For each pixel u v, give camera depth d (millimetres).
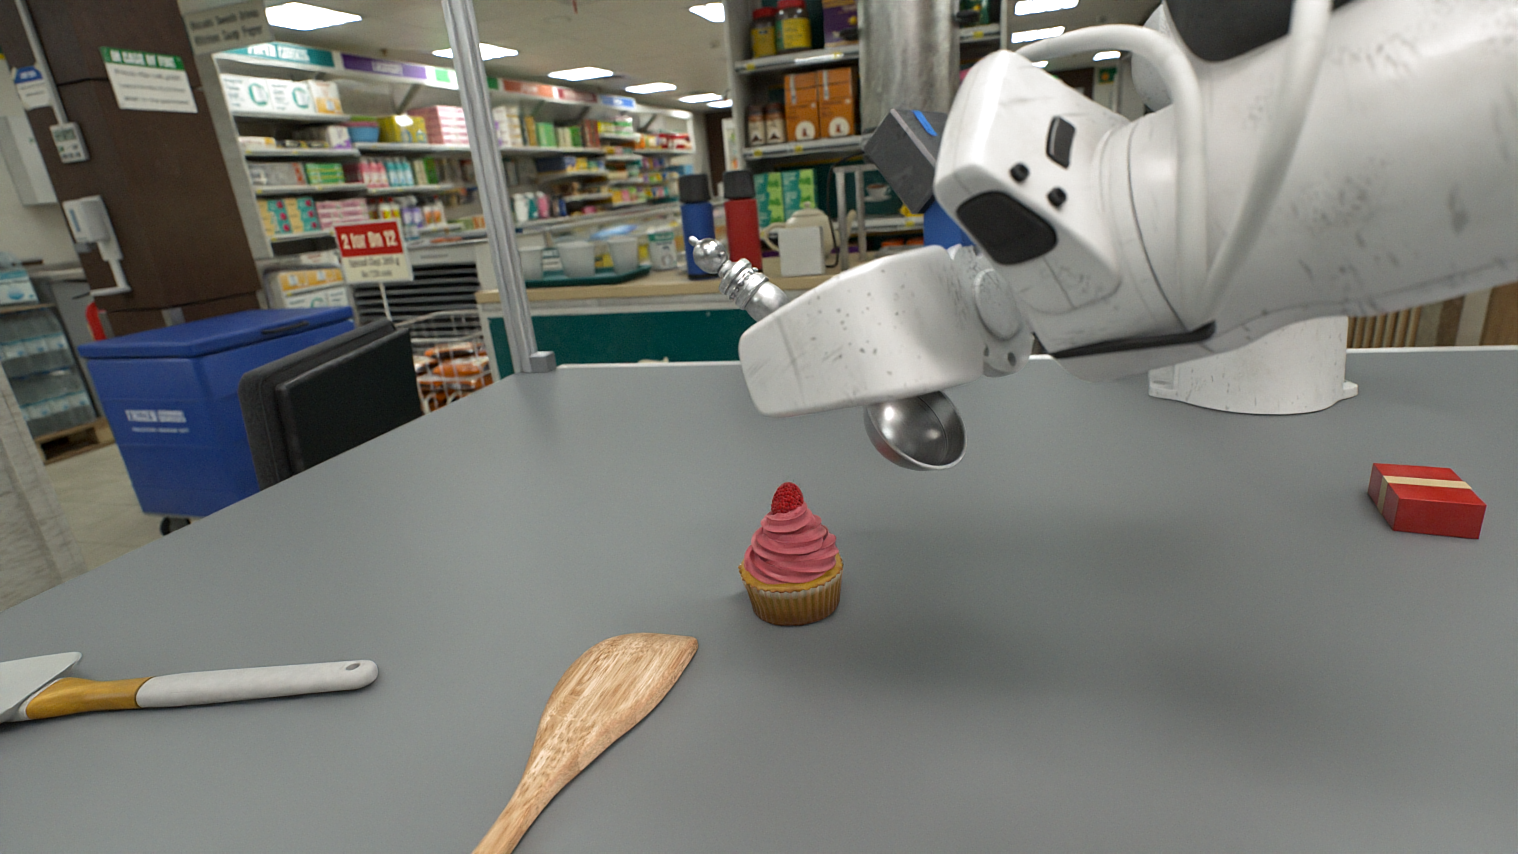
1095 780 312
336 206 5546
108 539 2758
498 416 927
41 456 3728
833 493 615
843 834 298
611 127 9489
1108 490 575
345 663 418
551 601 490
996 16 2796
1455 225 183
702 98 11370
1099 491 575
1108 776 314
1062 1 6544
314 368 1032
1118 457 635
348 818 328
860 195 1786
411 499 685
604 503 637
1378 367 807
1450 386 730
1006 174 229
